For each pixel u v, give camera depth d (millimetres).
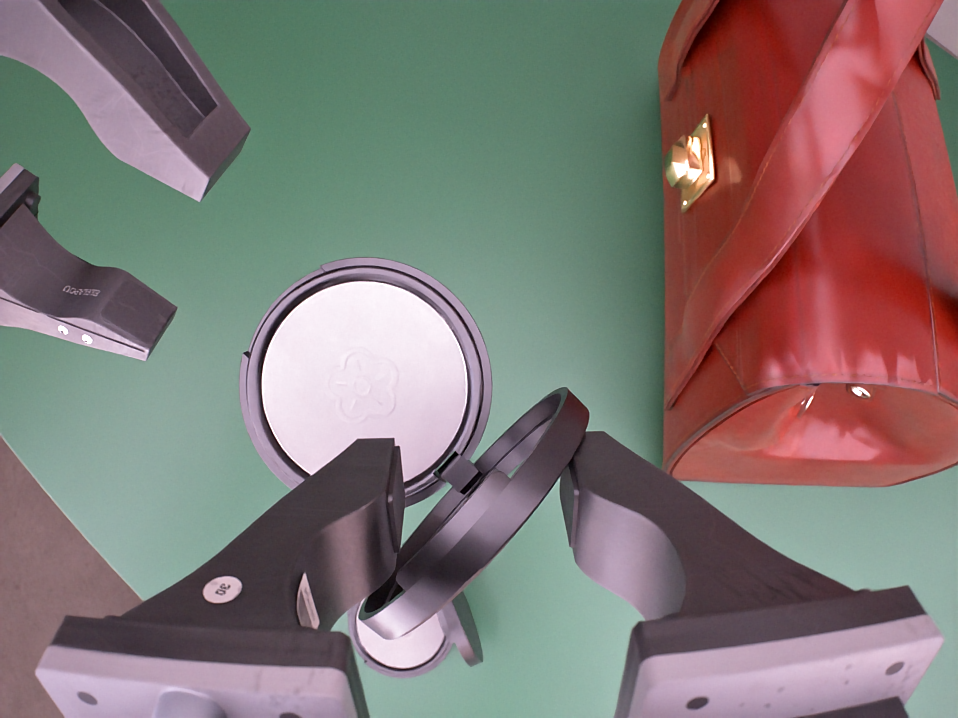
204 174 123
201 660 75
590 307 477
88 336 189
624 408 458
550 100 521
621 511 119
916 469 377
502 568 437
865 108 194
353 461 135
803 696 76
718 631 78
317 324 188
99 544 452
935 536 422
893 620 76
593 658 419
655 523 113
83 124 547
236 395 475
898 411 321
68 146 542
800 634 76
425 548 122
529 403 463
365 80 535
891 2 163
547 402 173
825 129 209
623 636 421
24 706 1135
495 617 429
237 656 76
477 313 480
